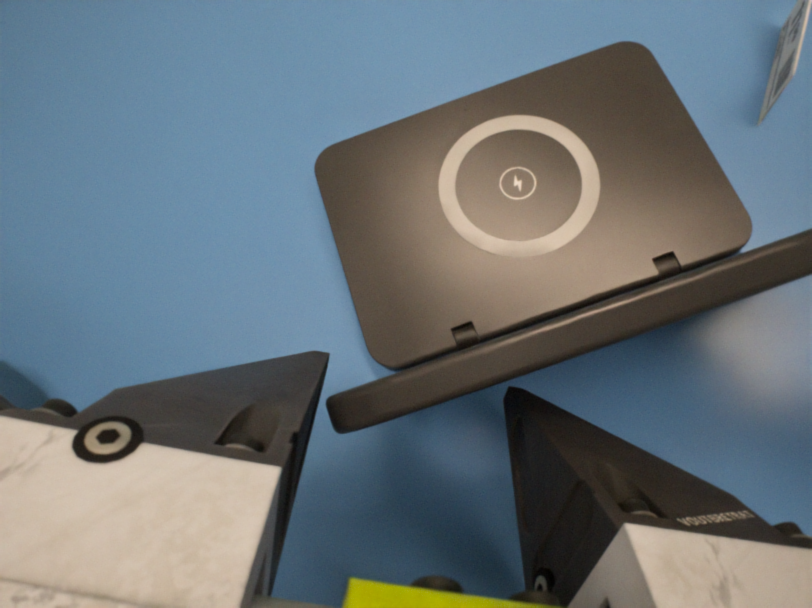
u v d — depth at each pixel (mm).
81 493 57
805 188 207
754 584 65
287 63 263
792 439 182
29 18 303
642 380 196
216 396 89
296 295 226
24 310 246
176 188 252
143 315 235
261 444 76
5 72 293
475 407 202
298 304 225
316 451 207
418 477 198
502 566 185
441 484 196
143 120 267
